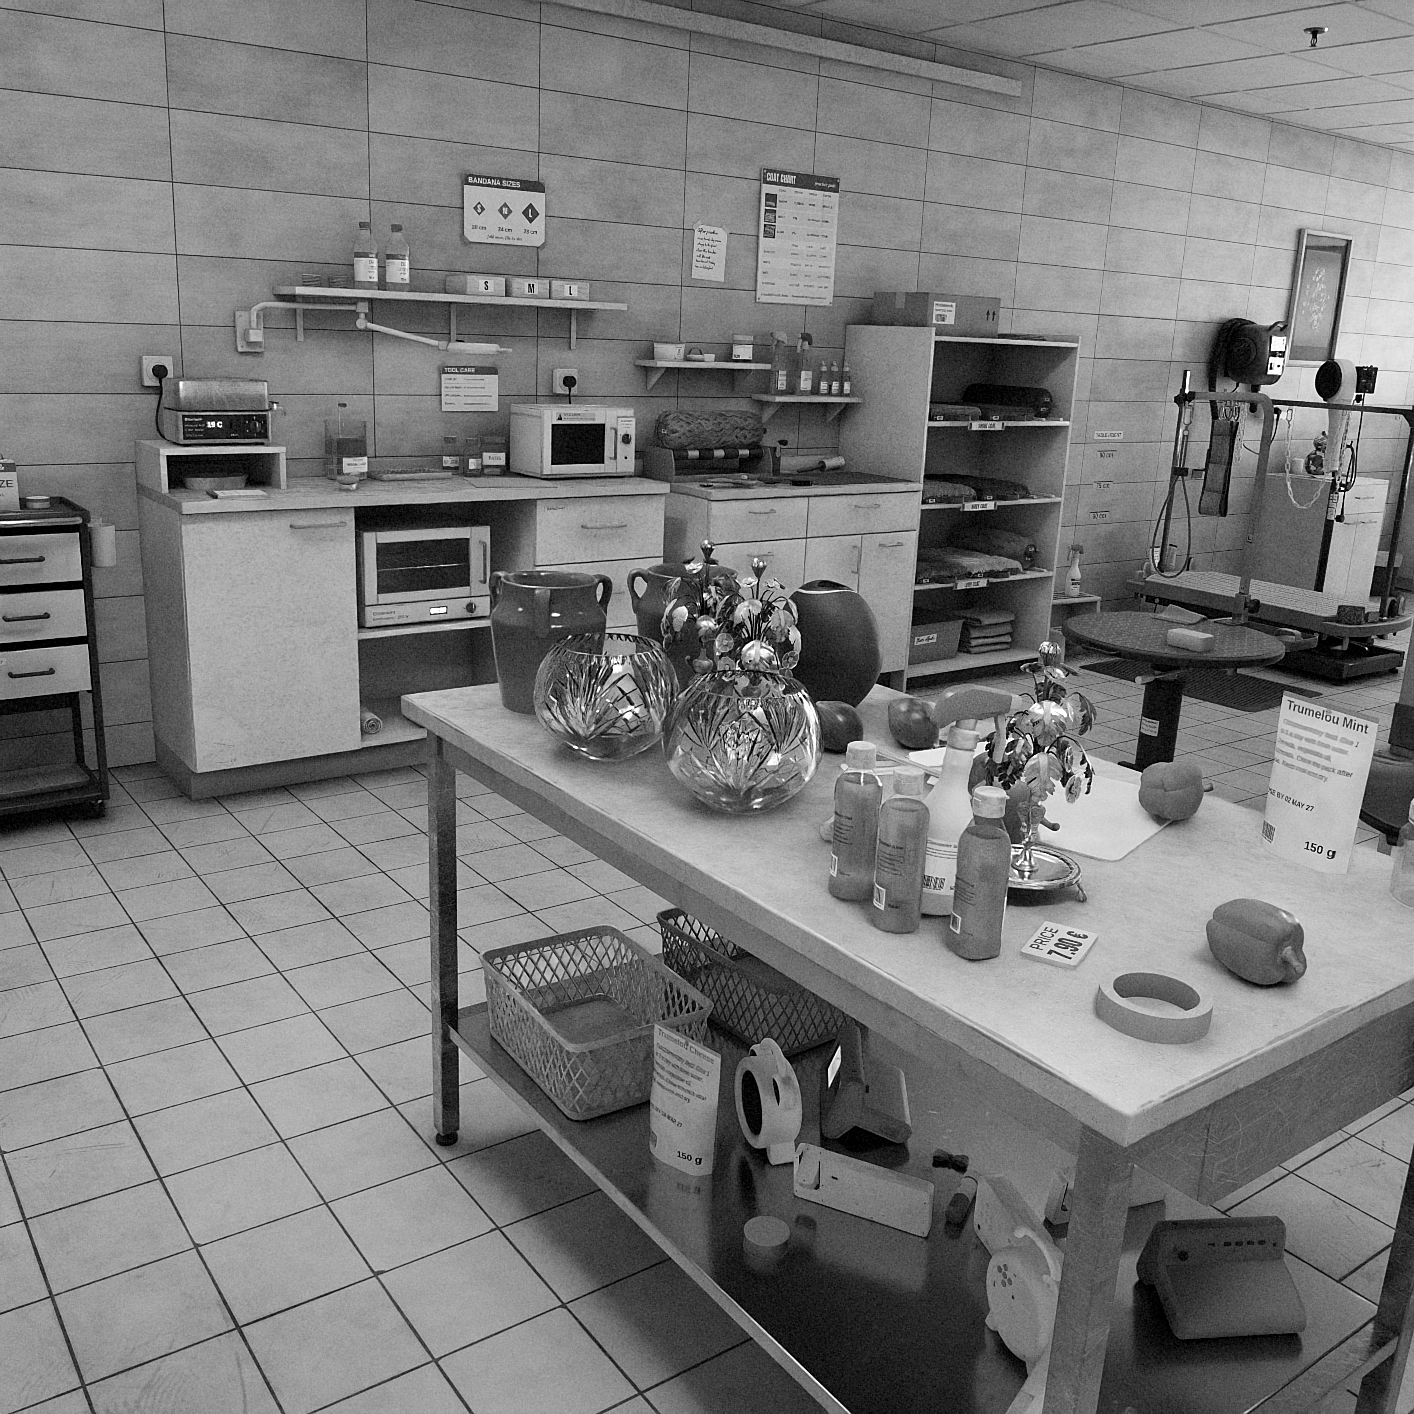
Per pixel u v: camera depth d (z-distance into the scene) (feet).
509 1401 5.795
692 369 16.531
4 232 11.883
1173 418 22.367
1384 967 4.314
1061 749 4.822
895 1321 5.260
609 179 15.249
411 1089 8.139
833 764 6.146
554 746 6.236
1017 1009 3.947
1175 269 21.479
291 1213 6.956
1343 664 19.082
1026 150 18.938
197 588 12.121
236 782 13.012
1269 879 5.007
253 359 13.426
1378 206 24.453
